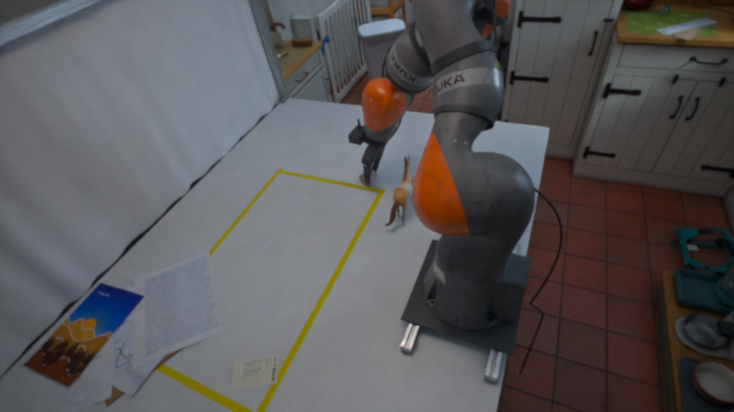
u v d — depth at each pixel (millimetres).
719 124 1907
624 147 2181
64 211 1148
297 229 1326
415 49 883
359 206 1366
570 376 1612
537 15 2028
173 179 1481
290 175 1541
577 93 2235
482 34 836
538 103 2368
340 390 928
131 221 1370
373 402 899
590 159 2315
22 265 1078
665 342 1617
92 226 1238
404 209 1229
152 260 1311
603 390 1558
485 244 809
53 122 1076
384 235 1256
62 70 1073
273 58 1821
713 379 1404
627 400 1520
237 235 1343
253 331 1071
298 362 991
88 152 1180
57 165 1115
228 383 975
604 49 2020
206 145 1608
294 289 1152
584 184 2377
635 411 1490
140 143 1331
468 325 944
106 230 1290
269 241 1303
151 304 1172
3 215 1008
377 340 1006
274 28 2654
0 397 1024
